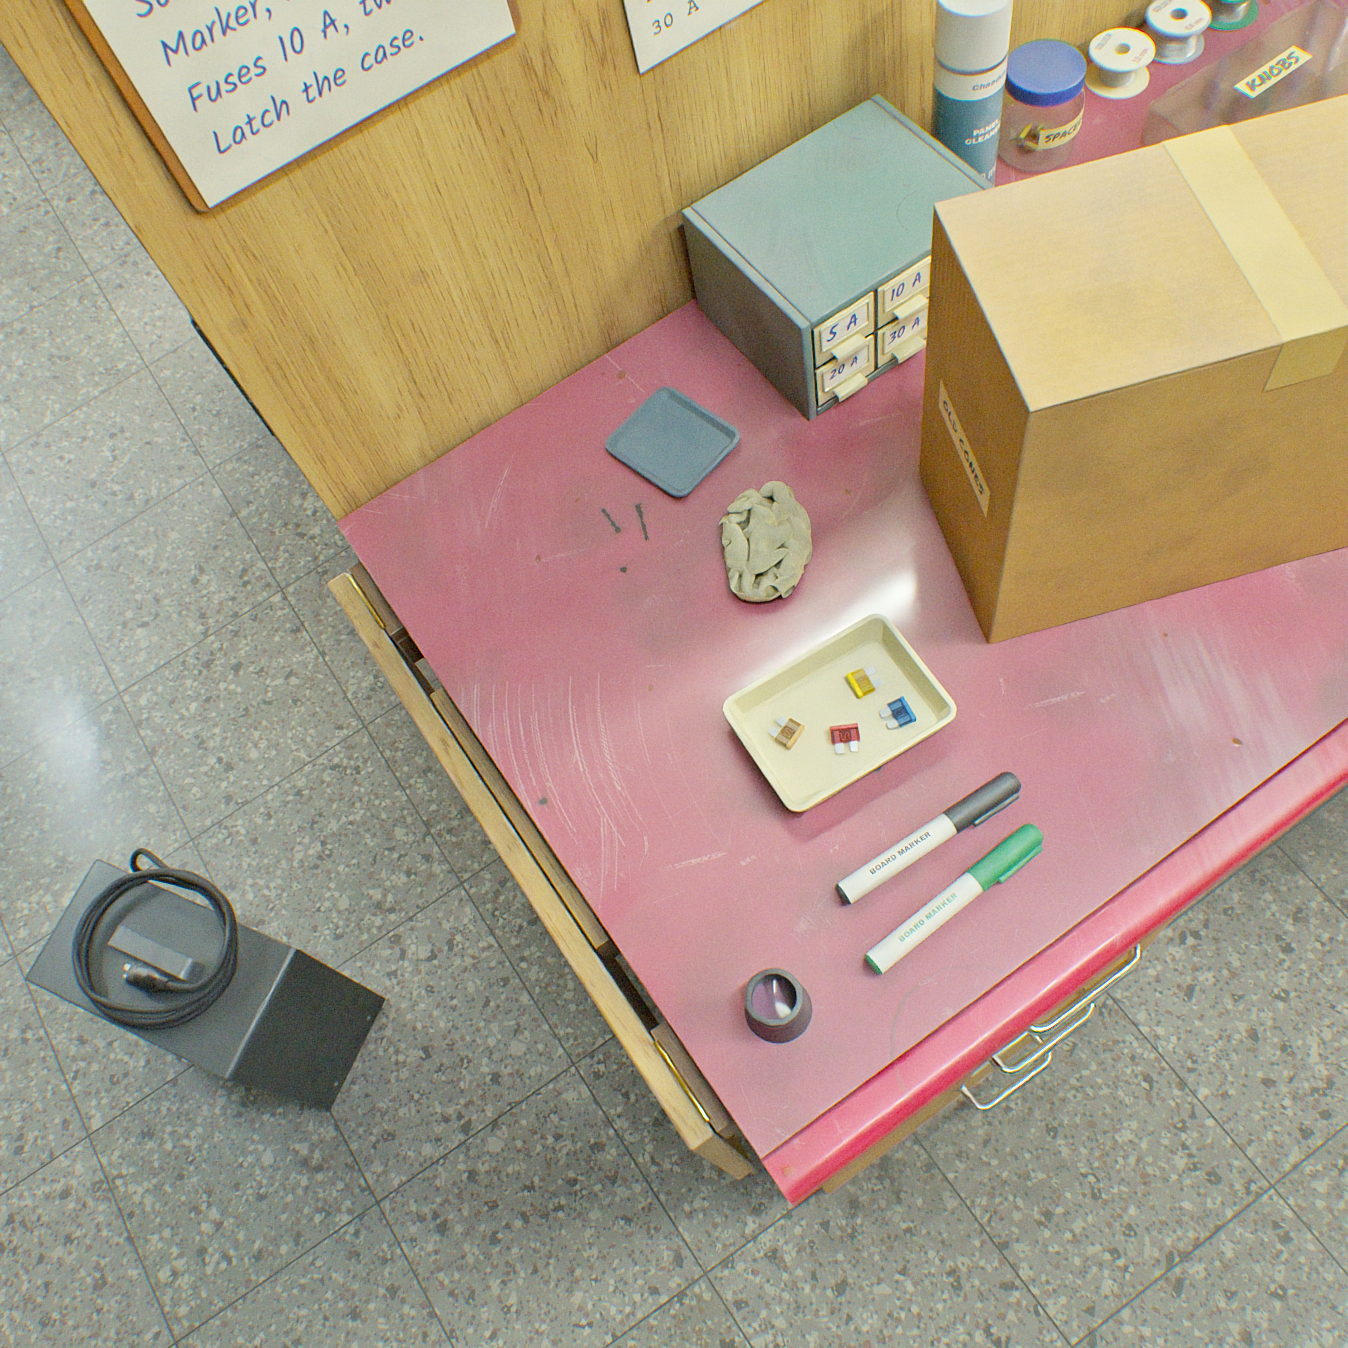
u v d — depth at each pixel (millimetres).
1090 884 767
